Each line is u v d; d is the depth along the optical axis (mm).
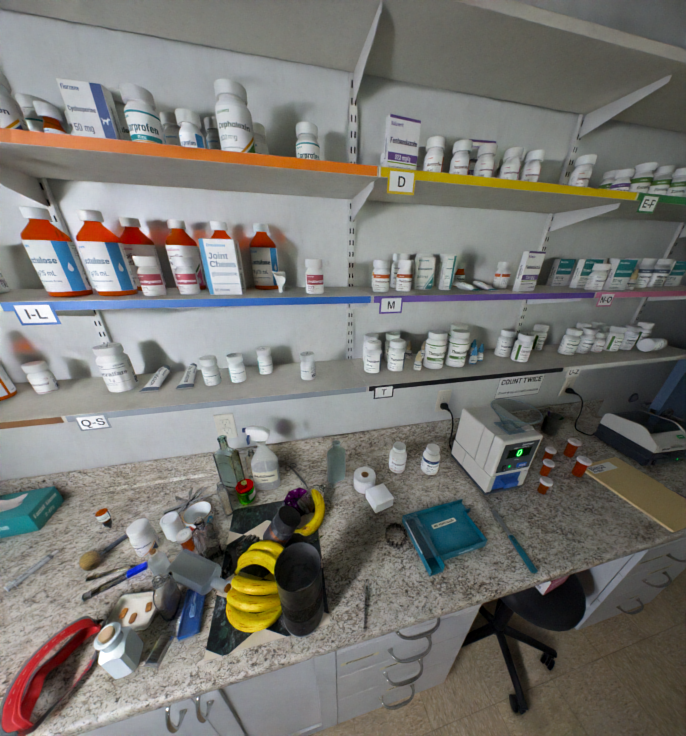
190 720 645
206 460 994
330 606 640
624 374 1414
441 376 825
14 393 670
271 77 607
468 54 564
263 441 879
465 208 838
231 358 726
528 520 862
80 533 798
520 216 892
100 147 423
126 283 568
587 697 1099
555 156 834
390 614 628
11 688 468
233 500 915
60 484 896
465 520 841
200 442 981
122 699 501
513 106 746
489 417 962
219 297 571
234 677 532
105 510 791
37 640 576
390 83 661
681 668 1182
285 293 653
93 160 466
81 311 670
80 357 764
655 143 893
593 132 829
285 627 602
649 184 783
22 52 511
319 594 562
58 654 554
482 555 757
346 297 625
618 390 1465
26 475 879
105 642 490
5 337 702
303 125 571
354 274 846
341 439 1107
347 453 1142
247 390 718
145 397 674
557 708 1070
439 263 855
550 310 1101
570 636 1277
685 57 572
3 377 648
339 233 783
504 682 1134
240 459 1029
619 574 1022
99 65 540
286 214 731
